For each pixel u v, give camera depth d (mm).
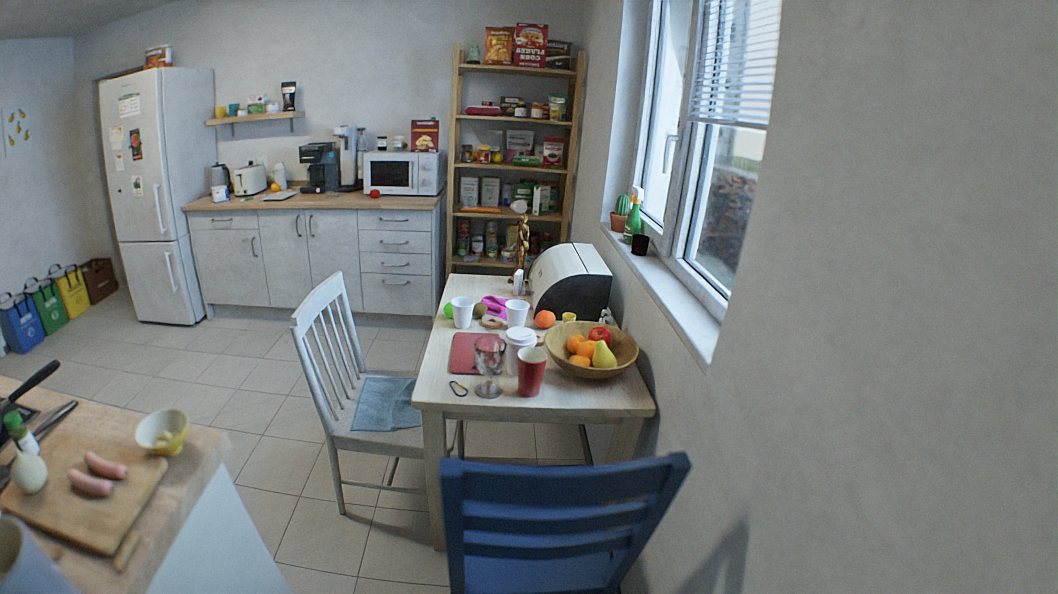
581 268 1536
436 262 2705
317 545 1367
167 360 2257
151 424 596
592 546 777
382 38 2455
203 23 2251
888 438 379
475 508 707
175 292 2486
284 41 2400
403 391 1544
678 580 868
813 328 547
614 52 1699
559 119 2465
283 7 2286
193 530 534
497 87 2641
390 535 1464
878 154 404
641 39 1587
